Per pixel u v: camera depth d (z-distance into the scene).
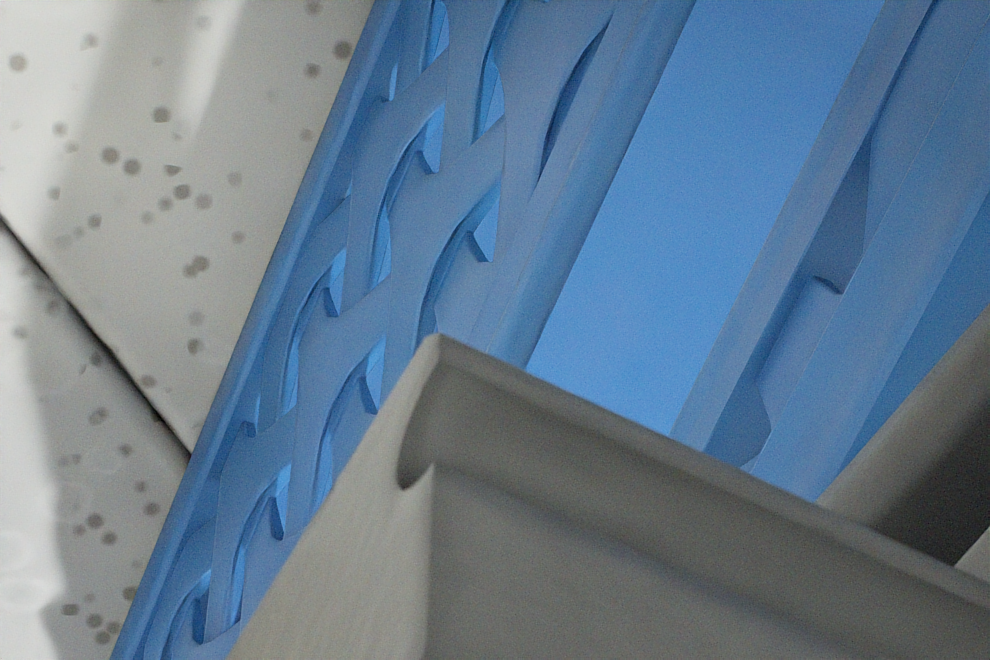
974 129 0.104
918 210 0.106
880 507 0.051
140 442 0.224
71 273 0.212
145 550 0.230
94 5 0.200
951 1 0.109
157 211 0.211
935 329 0.104
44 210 0.208
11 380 0.216
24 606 0.230
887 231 0.108
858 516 0.051
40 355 0.216
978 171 0.102
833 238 0.116
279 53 0.206
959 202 0.103
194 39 0.204
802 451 0.111
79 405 0.220
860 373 0.107
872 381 0.106
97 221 0.210
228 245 0.215
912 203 0.107
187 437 0.225
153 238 0.213
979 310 0.105
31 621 0.231
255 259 0.217
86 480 0.224
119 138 0.207
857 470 0.051
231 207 0.213
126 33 0.202
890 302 0.107
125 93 0.205
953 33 0.108
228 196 0.212
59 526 0.226
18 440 0.220
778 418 0.112
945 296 0.104
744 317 0.121
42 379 0.217
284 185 0.213
